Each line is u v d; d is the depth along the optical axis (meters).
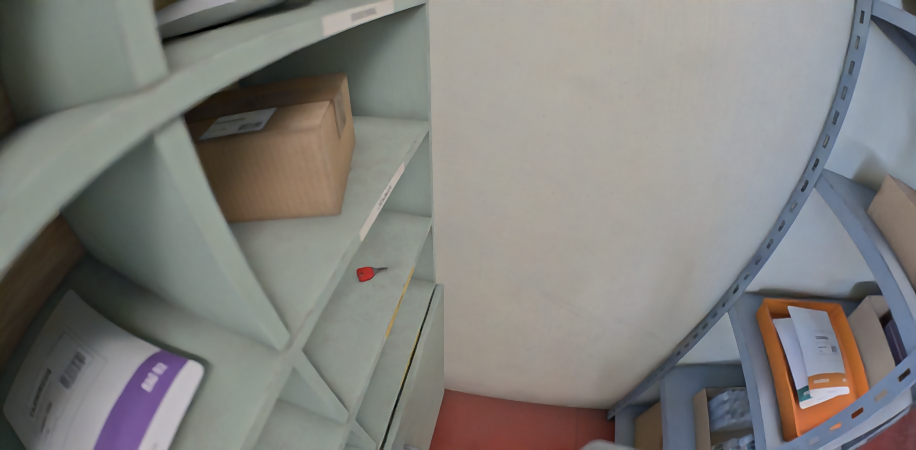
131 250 0.190
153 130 0.098
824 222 0.439
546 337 0.887
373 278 0.507
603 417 1.143
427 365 0.706
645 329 0.781
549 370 1.012
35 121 0.118
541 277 0.736
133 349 0.164
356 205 0.340
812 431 0.228
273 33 0.152
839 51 0.248
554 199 0.599
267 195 0.301
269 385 0.191
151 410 0.137
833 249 0.463
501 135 0.545
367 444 0.418
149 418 0.132
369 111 0.507
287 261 0.280
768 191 0.457
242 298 0.169
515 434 1.126
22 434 0.069
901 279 0.150
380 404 0.524
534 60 0.453
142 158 0.113
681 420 0.705
